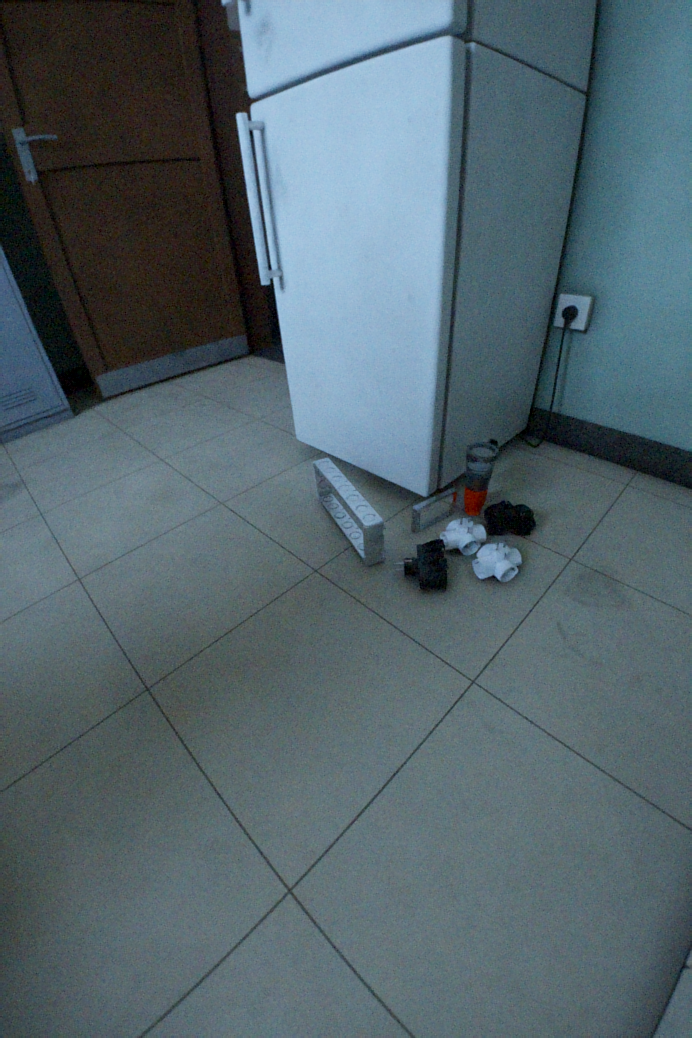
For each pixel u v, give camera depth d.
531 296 0.965
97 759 0.598
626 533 0.934
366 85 0.603
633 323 0.973
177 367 2.030
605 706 0.620
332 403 1.090
